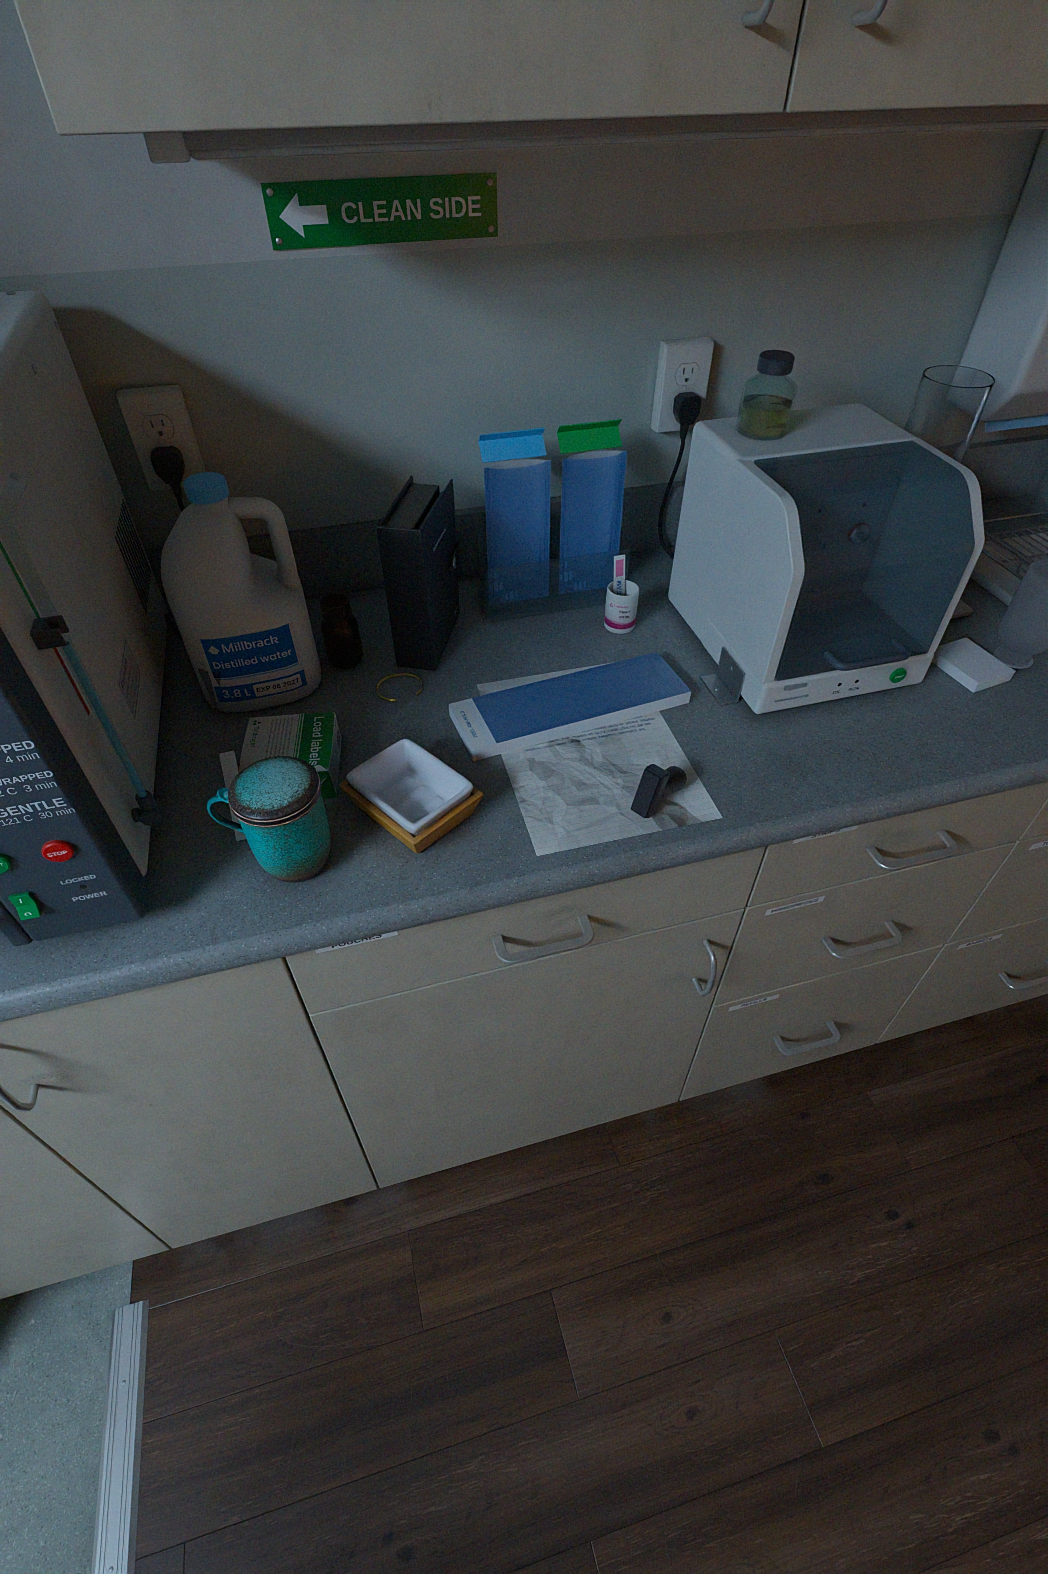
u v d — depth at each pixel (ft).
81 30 1.611
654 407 3.608
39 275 2.710
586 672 3.245
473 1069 3.561
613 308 3.294
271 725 2.884
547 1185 4.628
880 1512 3.623
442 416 3.410
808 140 3.060
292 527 3.571
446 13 1.741
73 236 2.663
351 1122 3.645
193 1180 3.570
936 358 3.863
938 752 2.987
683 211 3.113
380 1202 4.564
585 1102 4.220
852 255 3.409
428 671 3.355
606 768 2.925
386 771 2.769
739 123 2.225
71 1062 2.669
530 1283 4.274
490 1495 3.666
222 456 3.279
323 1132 3.592
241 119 1.771
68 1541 3.555
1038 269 3.382
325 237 2.846
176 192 2.657
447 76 1.815
